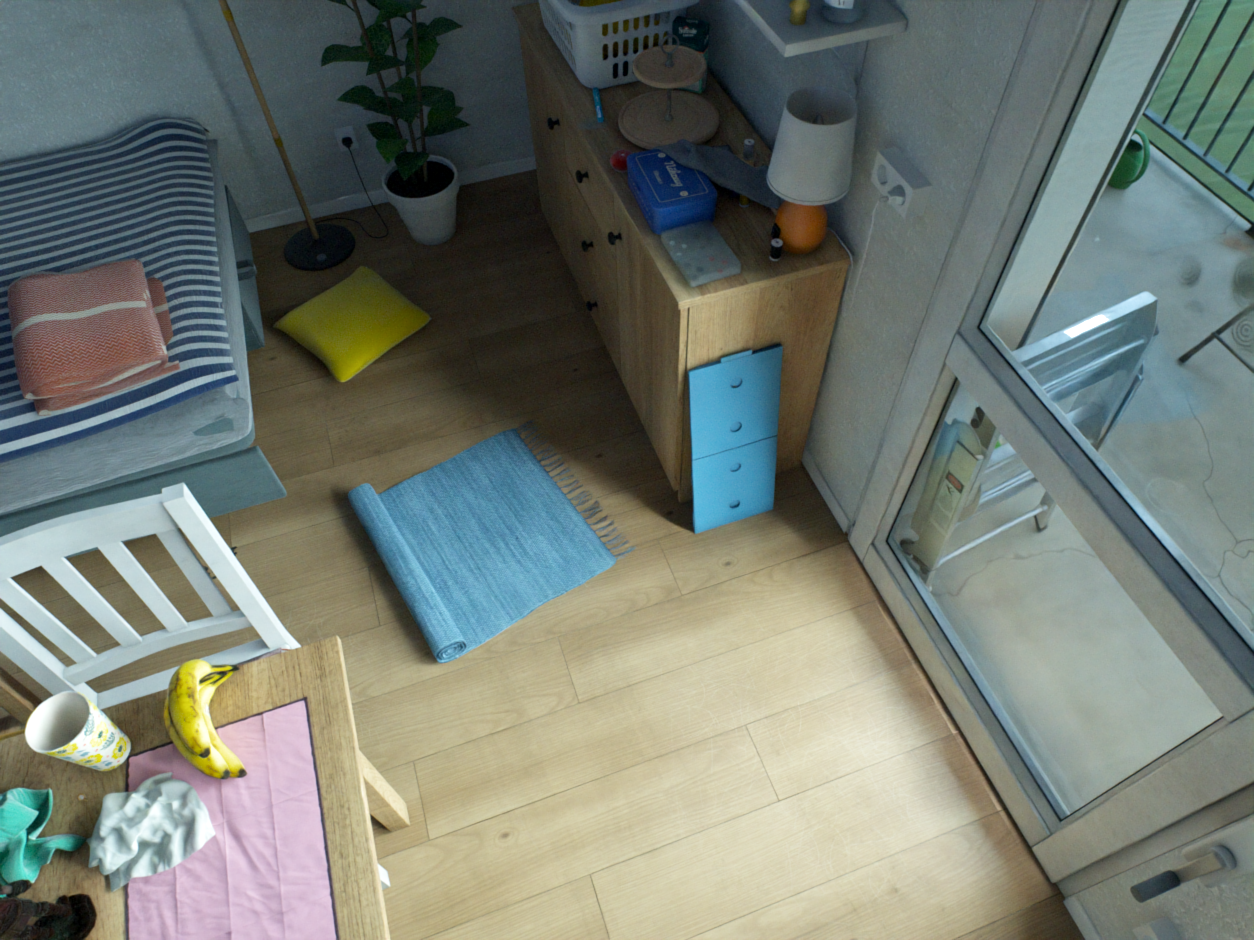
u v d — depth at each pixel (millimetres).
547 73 2369
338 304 2815
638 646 2209
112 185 2605
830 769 2016
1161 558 1299
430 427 2653
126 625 1570
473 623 2251
